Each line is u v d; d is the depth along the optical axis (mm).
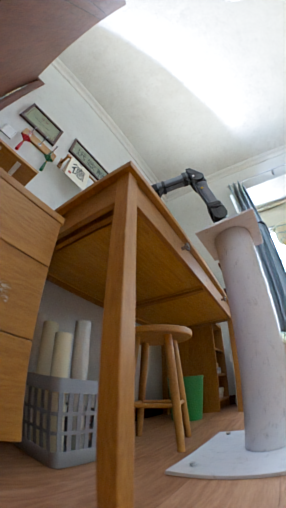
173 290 945
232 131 2162
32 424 370
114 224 441
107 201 524
